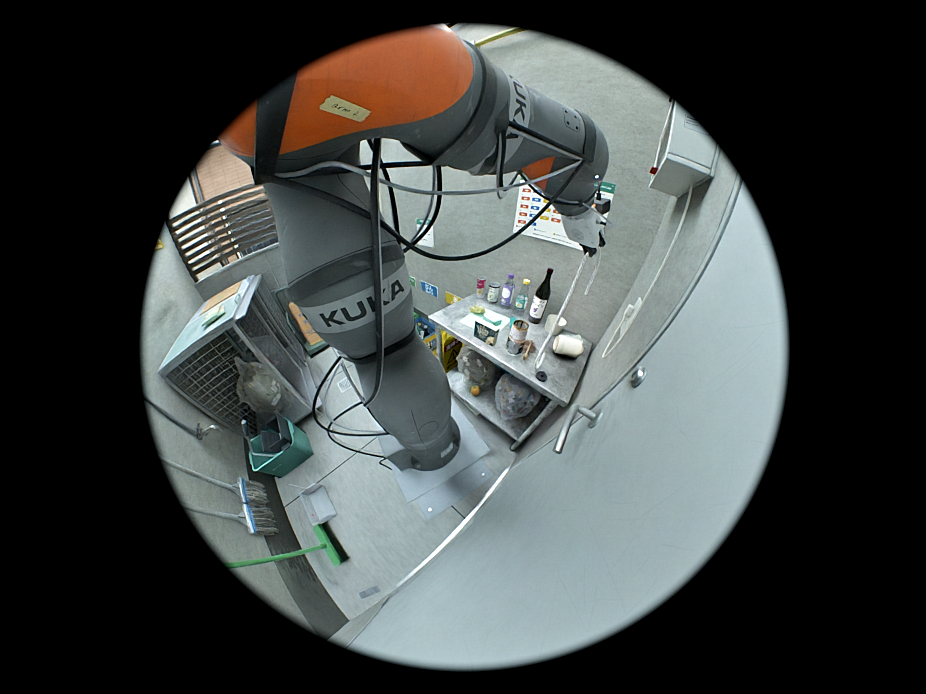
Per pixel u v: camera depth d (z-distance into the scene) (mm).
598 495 152
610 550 77
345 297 133
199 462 298
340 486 887
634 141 271
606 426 257
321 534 581
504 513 418
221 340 926
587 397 476
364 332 164
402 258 171
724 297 85
